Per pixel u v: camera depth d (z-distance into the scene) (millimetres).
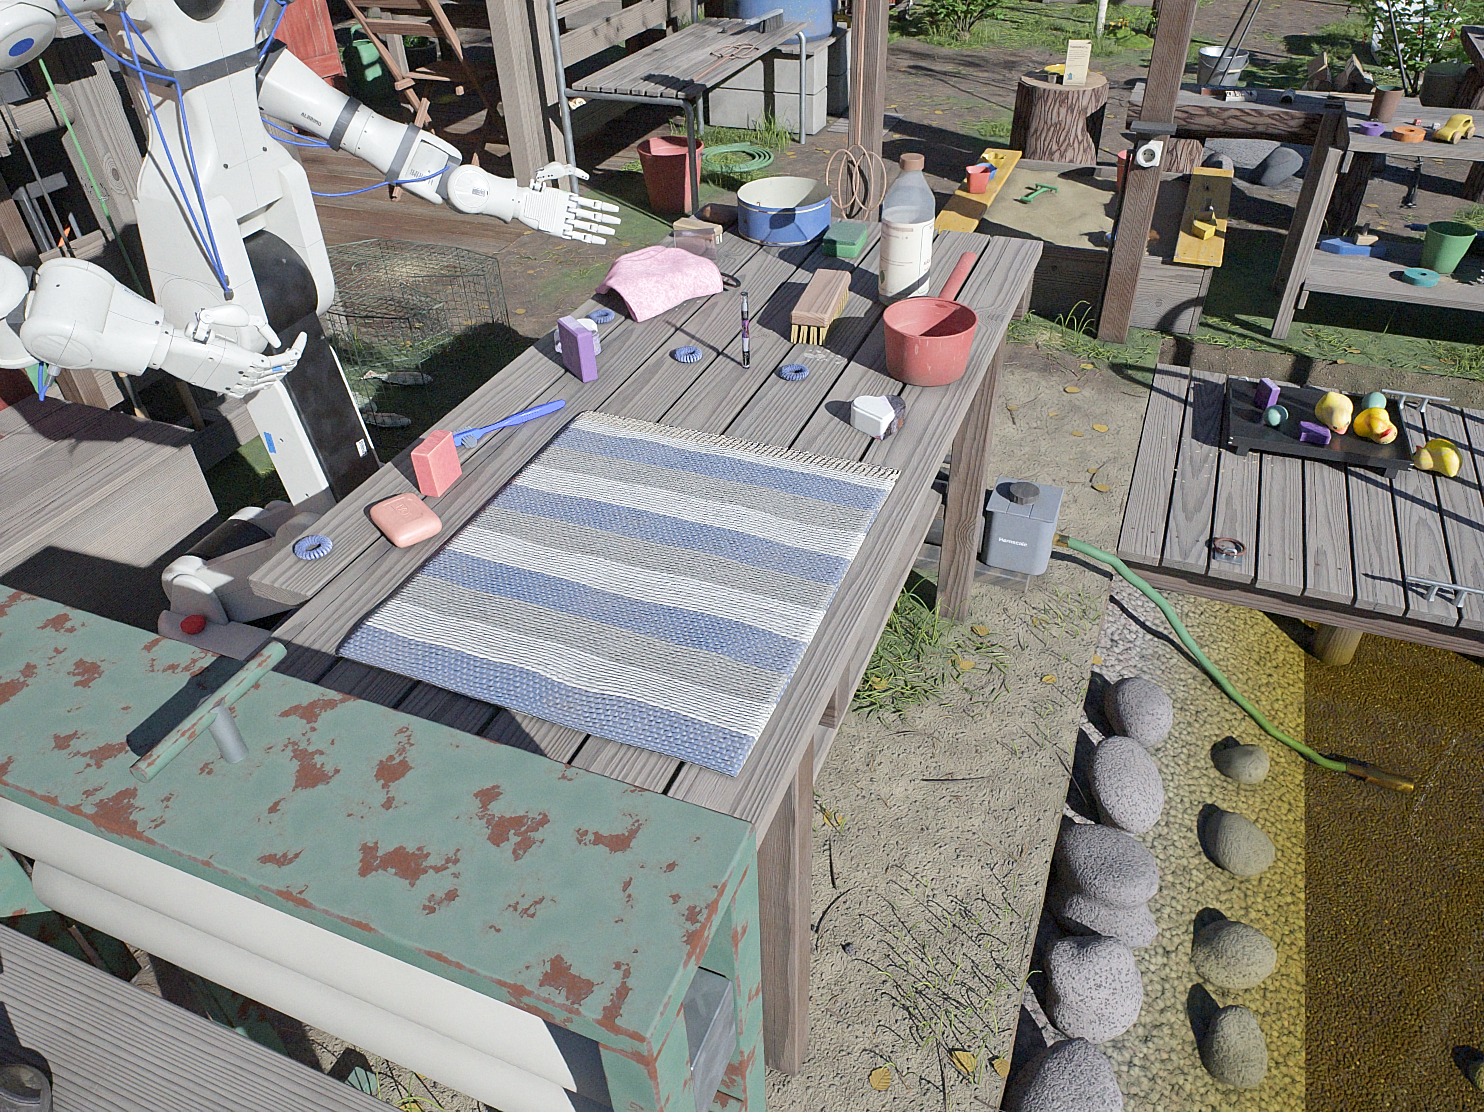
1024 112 4294
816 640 1126
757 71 5259
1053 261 3490
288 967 792
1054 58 6481
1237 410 2991
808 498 1323
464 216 4551
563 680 1071
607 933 597
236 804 679
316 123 1659
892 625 2340
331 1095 787
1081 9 7632
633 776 984
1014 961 1709
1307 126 3876
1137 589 2672
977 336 1689
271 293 1470
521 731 1034
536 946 592
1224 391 3478
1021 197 3872
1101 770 2058
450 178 1727
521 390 1589
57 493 2050
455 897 619
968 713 2142
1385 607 2379
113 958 1116
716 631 1129
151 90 1299
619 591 1187
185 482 2256
